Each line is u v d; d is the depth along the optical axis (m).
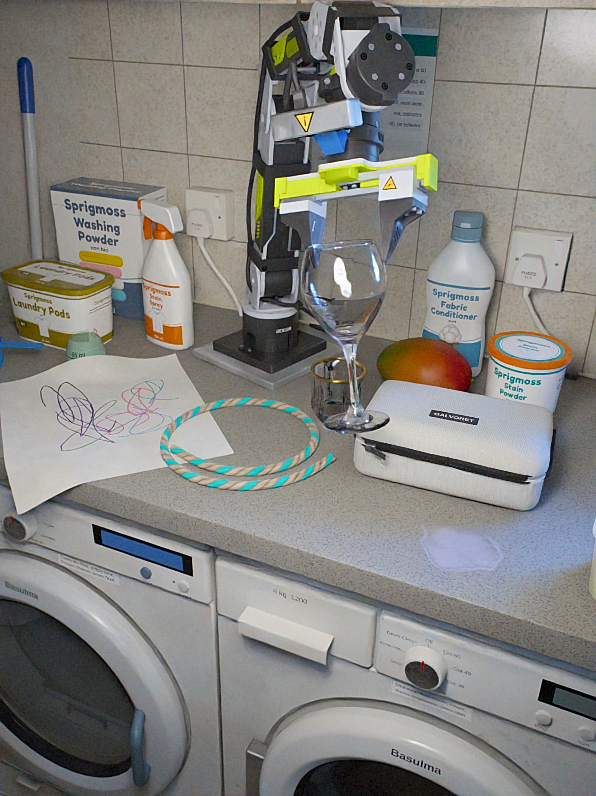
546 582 0.798
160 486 0.942
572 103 1.083
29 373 1.216
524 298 1.187
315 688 0.985
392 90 0.724
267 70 0.983
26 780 1.440
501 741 0.884
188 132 1.360
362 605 0.884
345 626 0.901
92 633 1.072
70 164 1.509
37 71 1.449
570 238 1.135
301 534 0.862
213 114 1.325
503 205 1.183
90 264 1.412
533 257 1.149
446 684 0.872
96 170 1.481
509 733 0.874
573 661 0.747
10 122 1.528
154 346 1.319
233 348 1.251
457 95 1.143
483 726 0.886
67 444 1.025
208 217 1.372
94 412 1.105
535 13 1.056
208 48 1.277
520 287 1.226
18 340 1.331
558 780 0.873
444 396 0.979
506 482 0.880
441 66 1.135
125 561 1.027
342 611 0.893
